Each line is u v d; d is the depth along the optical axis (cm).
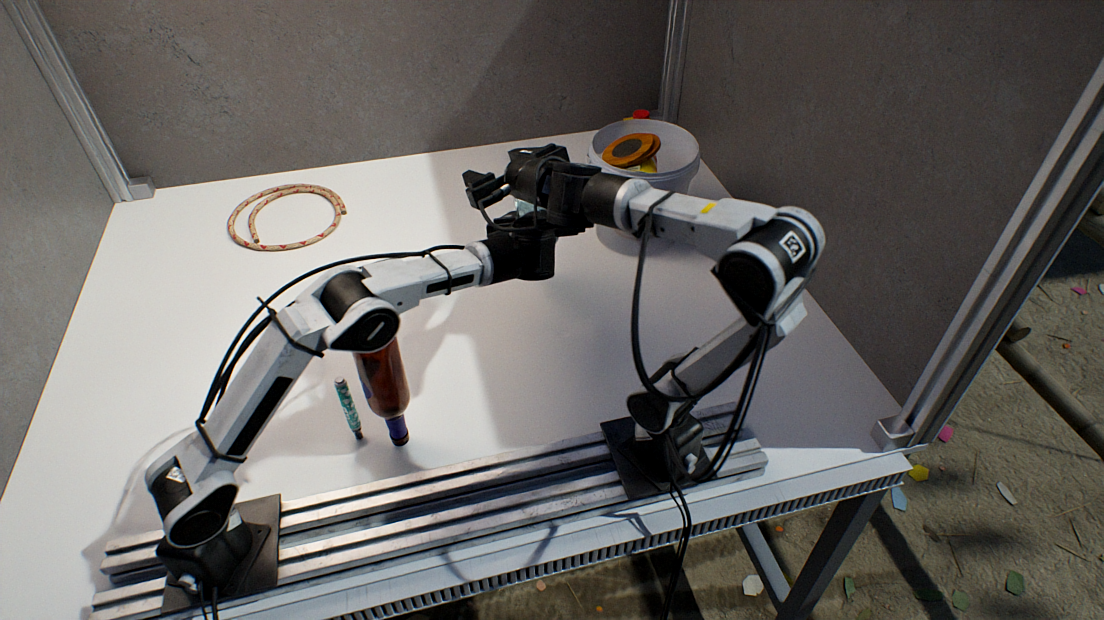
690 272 129.0
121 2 125.3
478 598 172.5
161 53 132.7
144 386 108.7
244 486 95.2
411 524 86.4
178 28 130.5
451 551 87.6
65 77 127.7
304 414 104.5
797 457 98.4
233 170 152.4
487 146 163.9
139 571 84.7
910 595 172.7
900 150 95.4
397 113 153.3
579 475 96.3
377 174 154.9
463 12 142.1
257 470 97.1
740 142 139.7
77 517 91.9
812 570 132.2
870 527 186.4
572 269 129.8
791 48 116.4
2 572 86.3
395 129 155.8
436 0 139.1
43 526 90.9
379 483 90.9
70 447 100.2
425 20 141.2
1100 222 147.5
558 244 135.5
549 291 125.1
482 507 88.2
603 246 135.0
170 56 133.4
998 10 76.6
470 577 85.7
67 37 126.8
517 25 146.9
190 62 135.1
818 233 62.1
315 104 147.1
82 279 127.0
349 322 70.5
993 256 78.4
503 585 88.8
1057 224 72.6
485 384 108.7
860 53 99.8
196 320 119.9
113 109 137.3
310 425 102.9
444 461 98.1
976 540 183.8
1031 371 170.8
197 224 140.9
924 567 178.3
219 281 127.6
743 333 66.7
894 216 98.9
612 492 89.7
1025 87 75.0
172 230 139.4
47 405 106.0
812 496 95.0
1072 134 66.7
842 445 99.9
